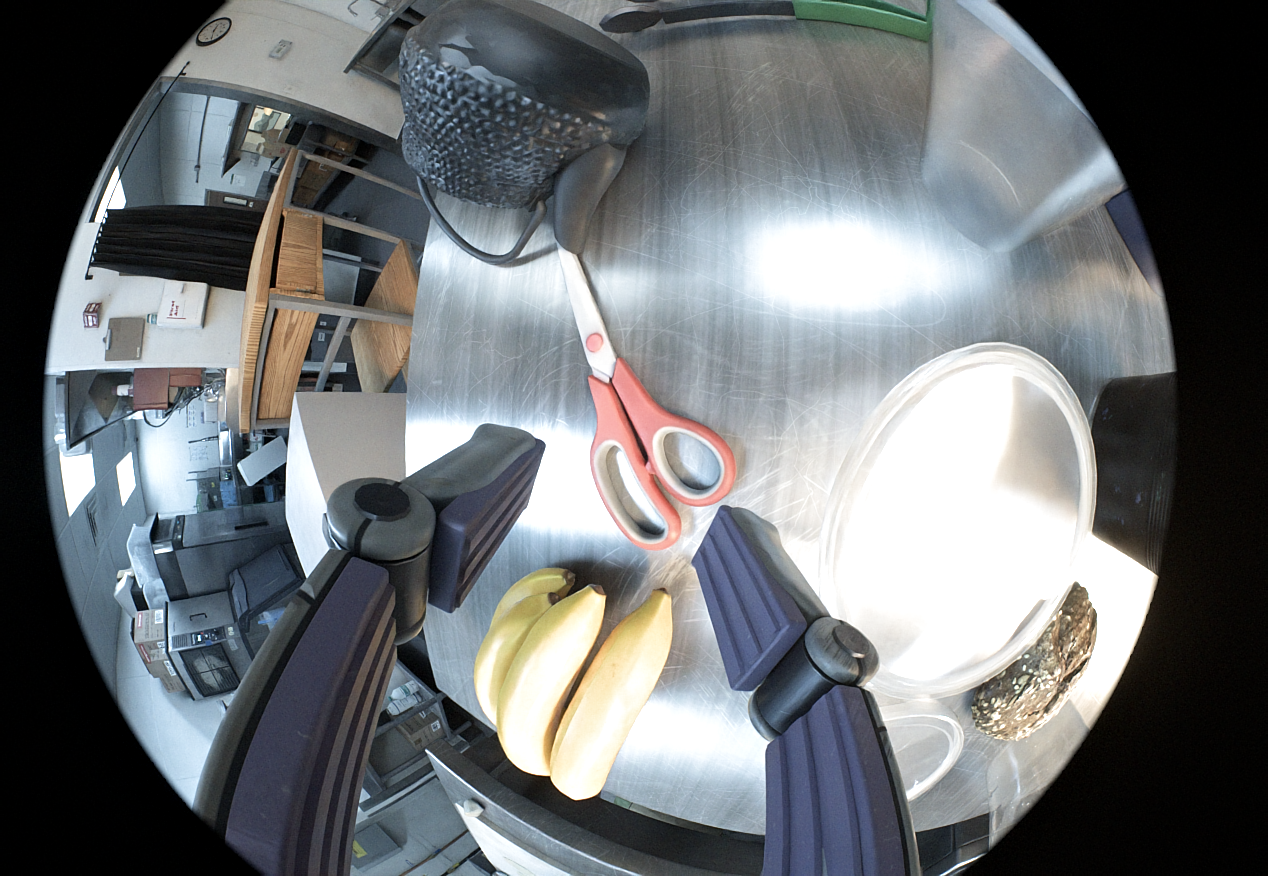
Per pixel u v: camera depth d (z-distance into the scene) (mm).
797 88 133
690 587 184
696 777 179
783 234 153
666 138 178
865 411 140
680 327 183
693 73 163
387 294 1039
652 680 138
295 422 582
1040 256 72
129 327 460
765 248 158
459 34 73
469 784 286
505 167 142
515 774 445
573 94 106
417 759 1279
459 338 266
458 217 271
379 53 1015
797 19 116
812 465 153
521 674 142
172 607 894
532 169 147
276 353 619
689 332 180
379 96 1492
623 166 193
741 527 61
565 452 220
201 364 998
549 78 96
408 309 961
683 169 175
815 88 128
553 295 221
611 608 209
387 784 1026
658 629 149
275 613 1513
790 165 146
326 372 774
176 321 746
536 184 168
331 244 2222
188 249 719
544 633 148
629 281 195
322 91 1077
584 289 202
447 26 71
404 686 1536
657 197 184
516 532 243
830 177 136
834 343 146
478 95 95
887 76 99
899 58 87
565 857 214
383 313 771
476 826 293
